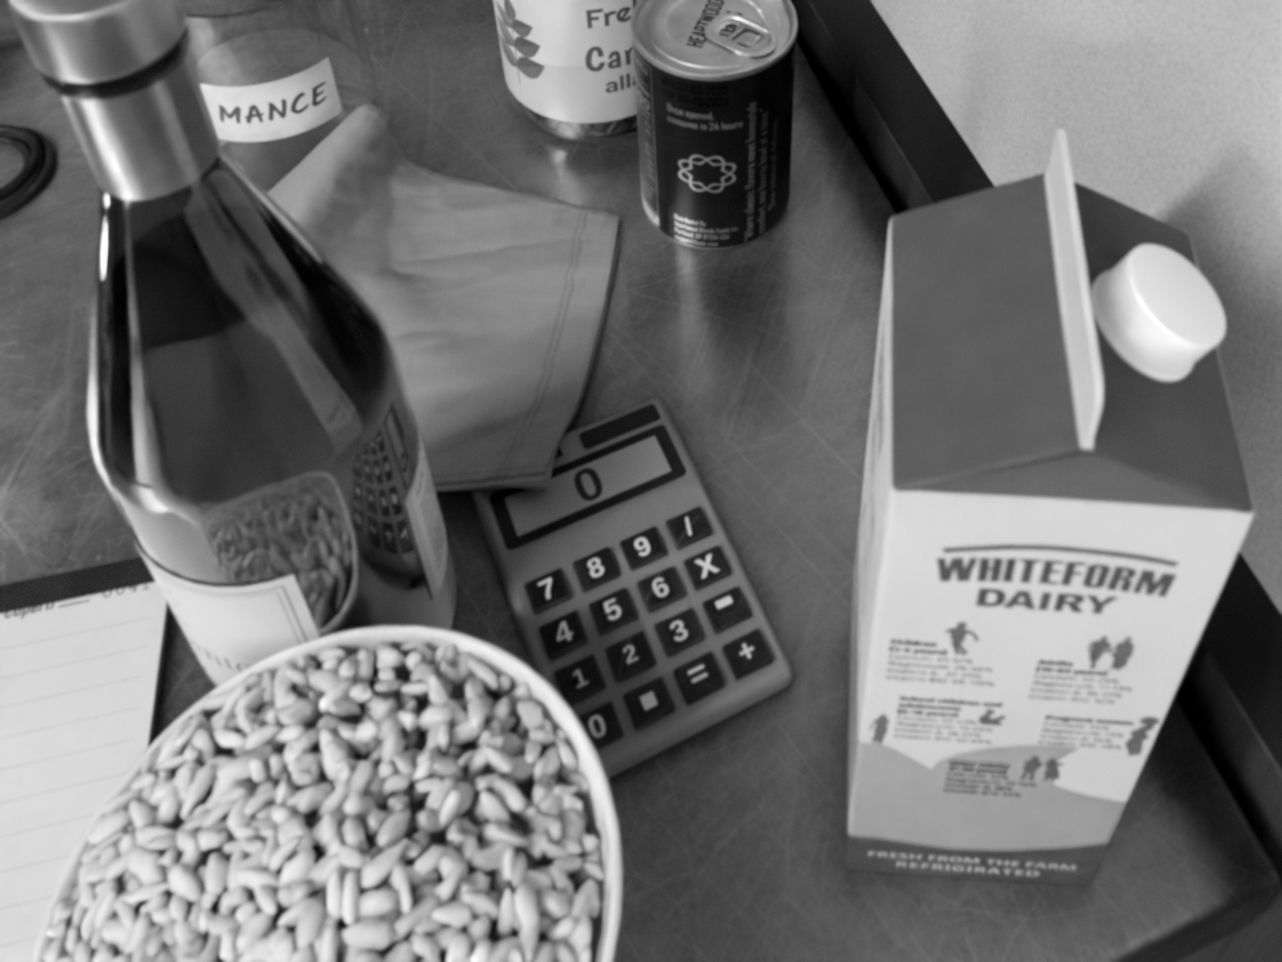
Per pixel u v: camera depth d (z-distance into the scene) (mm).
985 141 567
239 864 351
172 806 370
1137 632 325
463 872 354
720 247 636
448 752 383
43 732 454
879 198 668
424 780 373
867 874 432
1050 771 377
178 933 342
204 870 355
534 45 653
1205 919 426
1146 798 453
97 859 365
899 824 407
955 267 332
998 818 400
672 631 479
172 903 348
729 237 633
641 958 413
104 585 494
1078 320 292
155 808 374
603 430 545
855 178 679
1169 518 293
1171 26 414
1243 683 454
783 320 607
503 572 498
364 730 382
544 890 361
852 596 473
